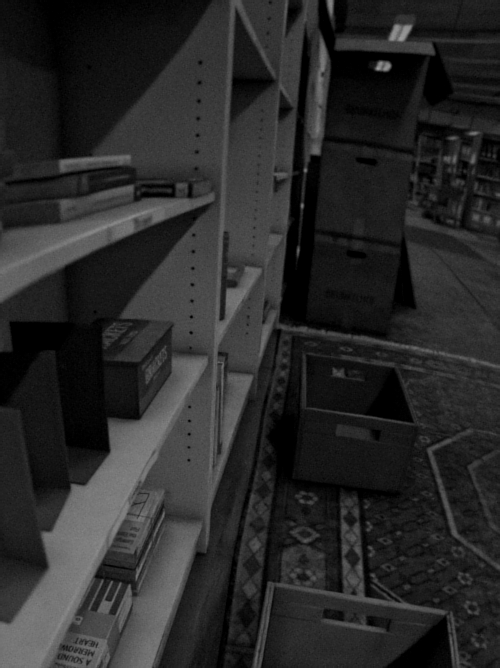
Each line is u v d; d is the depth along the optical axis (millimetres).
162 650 1009
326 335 2355
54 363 494
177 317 873
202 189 630
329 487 1438
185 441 1040
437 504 1411
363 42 1522
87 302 878
